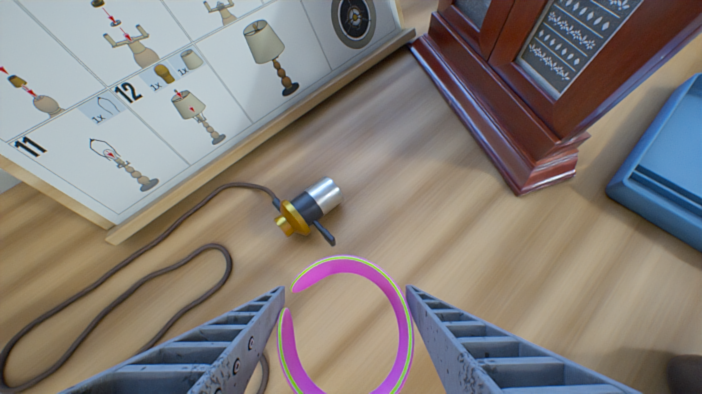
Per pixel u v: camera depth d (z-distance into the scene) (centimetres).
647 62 13.1
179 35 21.0
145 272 22.4
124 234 22.4
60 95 18.3
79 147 19.9
